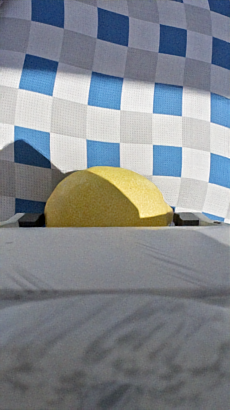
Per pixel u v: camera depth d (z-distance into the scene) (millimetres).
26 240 67
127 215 101
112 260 56
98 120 150
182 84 159
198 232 72
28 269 51
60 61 141
